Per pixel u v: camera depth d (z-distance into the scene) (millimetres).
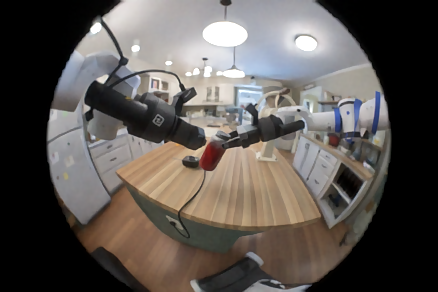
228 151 690
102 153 707
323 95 1156
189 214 230
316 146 1133
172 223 303
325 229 363
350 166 379
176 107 187
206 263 395
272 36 675
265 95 425
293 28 350
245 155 635
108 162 807
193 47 1177
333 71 624
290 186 331
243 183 377
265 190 330
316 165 1083
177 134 178
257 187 350
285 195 288
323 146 938
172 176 391
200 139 207
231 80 2895
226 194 320
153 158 521
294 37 503
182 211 235
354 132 85
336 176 631
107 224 336
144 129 129
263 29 588
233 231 248
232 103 3155
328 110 1138
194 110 3846
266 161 556
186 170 447
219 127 1598
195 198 293
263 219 210
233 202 284
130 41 473
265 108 586
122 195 901
